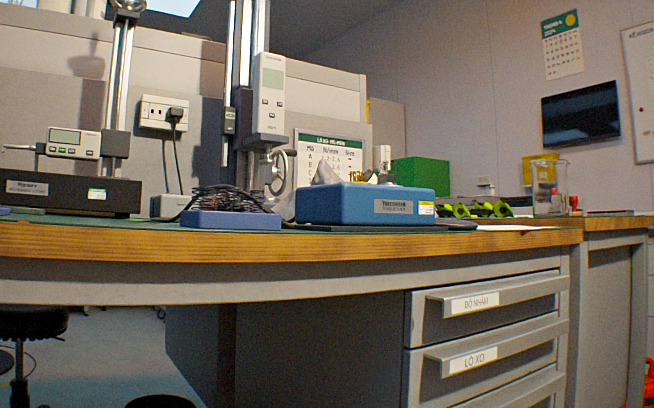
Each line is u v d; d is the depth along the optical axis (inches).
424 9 156.98
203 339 49.76
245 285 16.91
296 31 206.63
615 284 37.00
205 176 43.33
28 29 37.69
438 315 21.83
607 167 92.41
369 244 19.03
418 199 22.38
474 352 21.07
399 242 19.88
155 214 33.15
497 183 122.80
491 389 23.52
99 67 40.61
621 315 37.43
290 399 30.65
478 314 23.42
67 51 39.28
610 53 93.07
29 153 35.75
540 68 111.93
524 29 117.29
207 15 192.26
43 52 38.19
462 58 138.99
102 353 93.75
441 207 47.75
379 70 179.23
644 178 83.66
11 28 36.94
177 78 44.27
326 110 52.61
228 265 16.68
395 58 170.50
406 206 21.89
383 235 19.47
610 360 35.55
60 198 26.87
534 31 114.13
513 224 35.73
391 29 173.92
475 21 134.58
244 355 38.79
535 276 26.70
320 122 50.61
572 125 99.97
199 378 50.15
